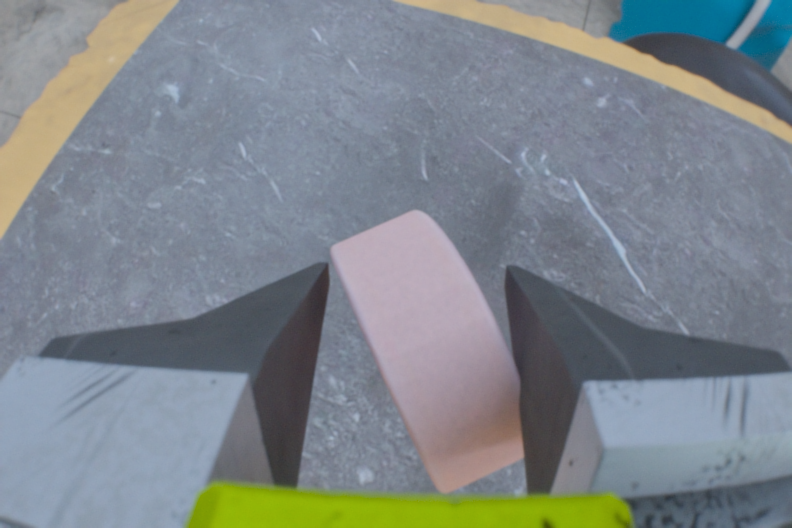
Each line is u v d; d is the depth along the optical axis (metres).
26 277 0.283
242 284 0.279
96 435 0.057
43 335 0.268
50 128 0.331
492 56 0.343
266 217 0.295
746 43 1.145
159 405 0.062
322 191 0.301
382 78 0.335
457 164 0.307
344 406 0.252
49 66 1.637
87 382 0.065
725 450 0.054
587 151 0.310
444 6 0.368
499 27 0.358
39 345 0.266
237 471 0.062
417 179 0.303
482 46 0.347
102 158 0.315
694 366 0.069
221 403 0.062
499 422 0.105
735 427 0.055
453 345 0.102
